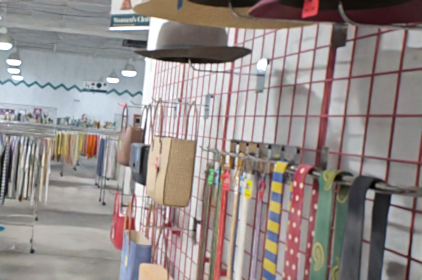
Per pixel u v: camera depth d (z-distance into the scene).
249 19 1.311
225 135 1.861
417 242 0.985
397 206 0.979
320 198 0.989
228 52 1.475
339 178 0.947
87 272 5.961
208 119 2.157
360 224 0.866
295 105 1.458
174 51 1.462
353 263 0.876
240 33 1.905
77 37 27.463
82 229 8.245
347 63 1.242
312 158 1.348
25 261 6.174
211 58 1.500
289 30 1.538
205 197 1.761
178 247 2.285
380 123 1.109
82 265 6.223
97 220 9.105
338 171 0.957
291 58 1.508
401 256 0.962
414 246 0.991
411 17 0.843
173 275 2.347
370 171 1.126
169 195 1.917
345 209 0.965
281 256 1.464
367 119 1.095
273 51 1.547
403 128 1.043
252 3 1.247
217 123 2.048
